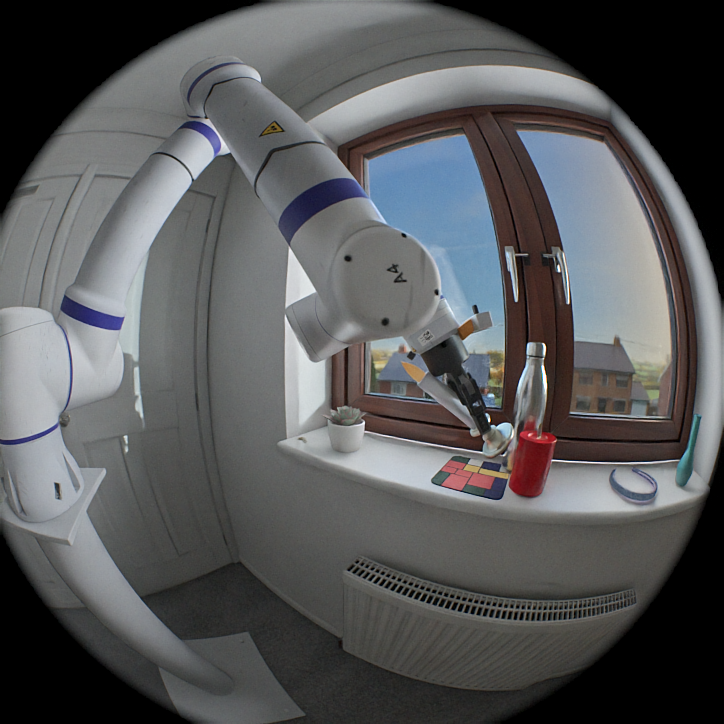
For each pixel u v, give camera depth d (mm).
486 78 188
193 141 225
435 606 288
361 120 530
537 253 386
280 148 147
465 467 436
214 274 890
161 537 694
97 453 522
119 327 301
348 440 534
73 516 115
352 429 532
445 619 265
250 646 459
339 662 444
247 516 860
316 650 507
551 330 392
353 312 176
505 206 415
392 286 177
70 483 143
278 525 714
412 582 371
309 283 660
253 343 698
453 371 347
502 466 415
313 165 160
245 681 249
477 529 339
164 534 712
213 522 944
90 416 510
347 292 171
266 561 836
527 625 160
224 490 978
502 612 220
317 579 627
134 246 257
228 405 834
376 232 170
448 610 270
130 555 531
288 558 713
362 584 381
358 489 496
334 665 426
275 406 648
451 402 371
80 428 466
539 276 393
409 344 384
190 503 862
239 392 770
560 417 394
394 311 179
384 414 676
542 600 200
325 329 296
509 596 271
